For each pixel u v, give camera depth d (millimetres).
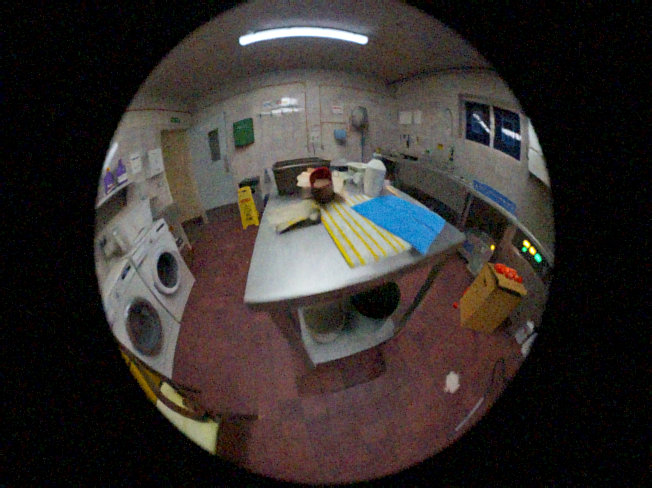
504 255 587
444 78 854
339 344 696
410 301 1083
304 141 2468
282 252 303
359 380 641
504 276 437
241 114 1845
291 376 676
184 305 947
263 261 281
